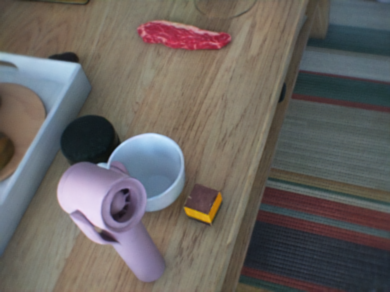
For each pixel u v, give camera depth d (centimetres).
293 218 107.4
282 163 115.2
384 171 110.1
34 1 84.5
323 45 132.7
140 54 74.2
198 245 56.5
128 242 46.1
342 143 115.7
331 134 117.4
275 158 116.1
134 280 55.4
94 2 82.3
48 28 80.5
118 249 47.4
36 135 62.2
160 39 74.1
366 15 136.1
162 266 54.6
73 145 60.5
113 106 69.5
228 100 67.1
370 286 97.3
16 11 84.0
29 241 60.0
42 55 77.2
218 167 61.7
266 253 104.0
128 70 72.8
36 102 69.5
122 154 58.6
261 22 74.1
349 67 127.3
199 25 75.7
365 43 130.9
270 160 98.4
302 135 118.4
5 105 70.0
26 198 61.8
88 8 81.7
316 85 125.9
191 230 57.6
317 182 111.1
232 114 65.7
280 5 75.5
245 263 103.5
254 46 71.7
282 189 111.6
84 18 80.5
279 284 100.2
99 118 62.3
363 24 134.6
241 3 77.0
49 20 81.5
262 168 97.7
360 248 101.8
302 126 119.8
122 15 79.5
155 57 73.4
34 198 63.2
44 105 69.8
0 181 63.9
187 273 54.9
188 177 61.5
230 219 57.7
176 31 74.2
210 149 63.3
